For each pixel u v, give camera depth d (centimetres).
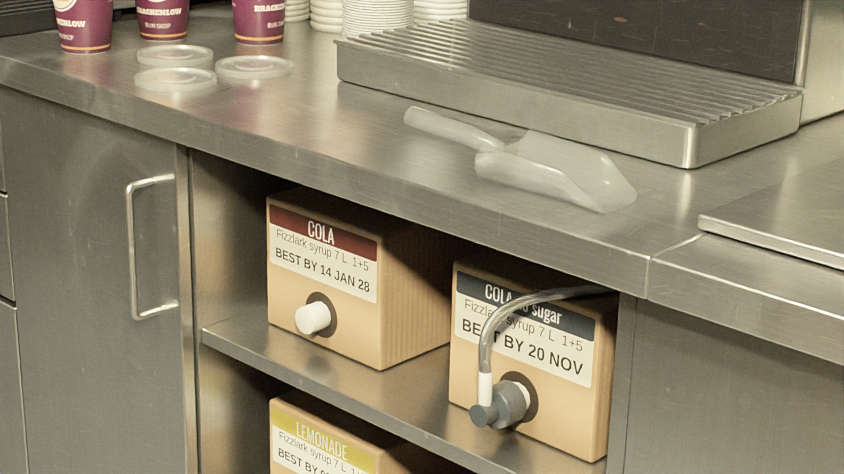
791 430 111.1
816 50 148.9
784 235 113.3
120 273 169.3
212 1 211.1
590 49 164.2
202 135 149.1
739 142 139.7
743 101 142.6
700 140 134.1
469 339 143.7
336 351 159.0
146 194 161.6
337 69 165.0
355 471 161.6
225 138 146.5
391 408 146.5
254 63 173.0
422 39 165.8
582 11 165.5
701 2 154.2
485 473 137.2
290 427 168.2
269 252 163.1
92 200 169.8
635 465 123.1
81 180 170.4
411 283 154.7
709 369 115.2
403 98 158.6
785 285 107.2
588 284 134.4
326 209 156.9
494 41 166.1
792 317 104.5
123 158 163.1
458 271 142.5
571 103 142.2
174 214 158.7
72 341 180.9
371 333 154.0
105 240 169.9
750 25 150.7
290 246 160.2
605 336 132.2
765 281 107.9
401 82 158.1
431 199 127.7
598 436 135.9
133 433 175.9
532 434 140.7
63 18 173.2
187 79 164.3
